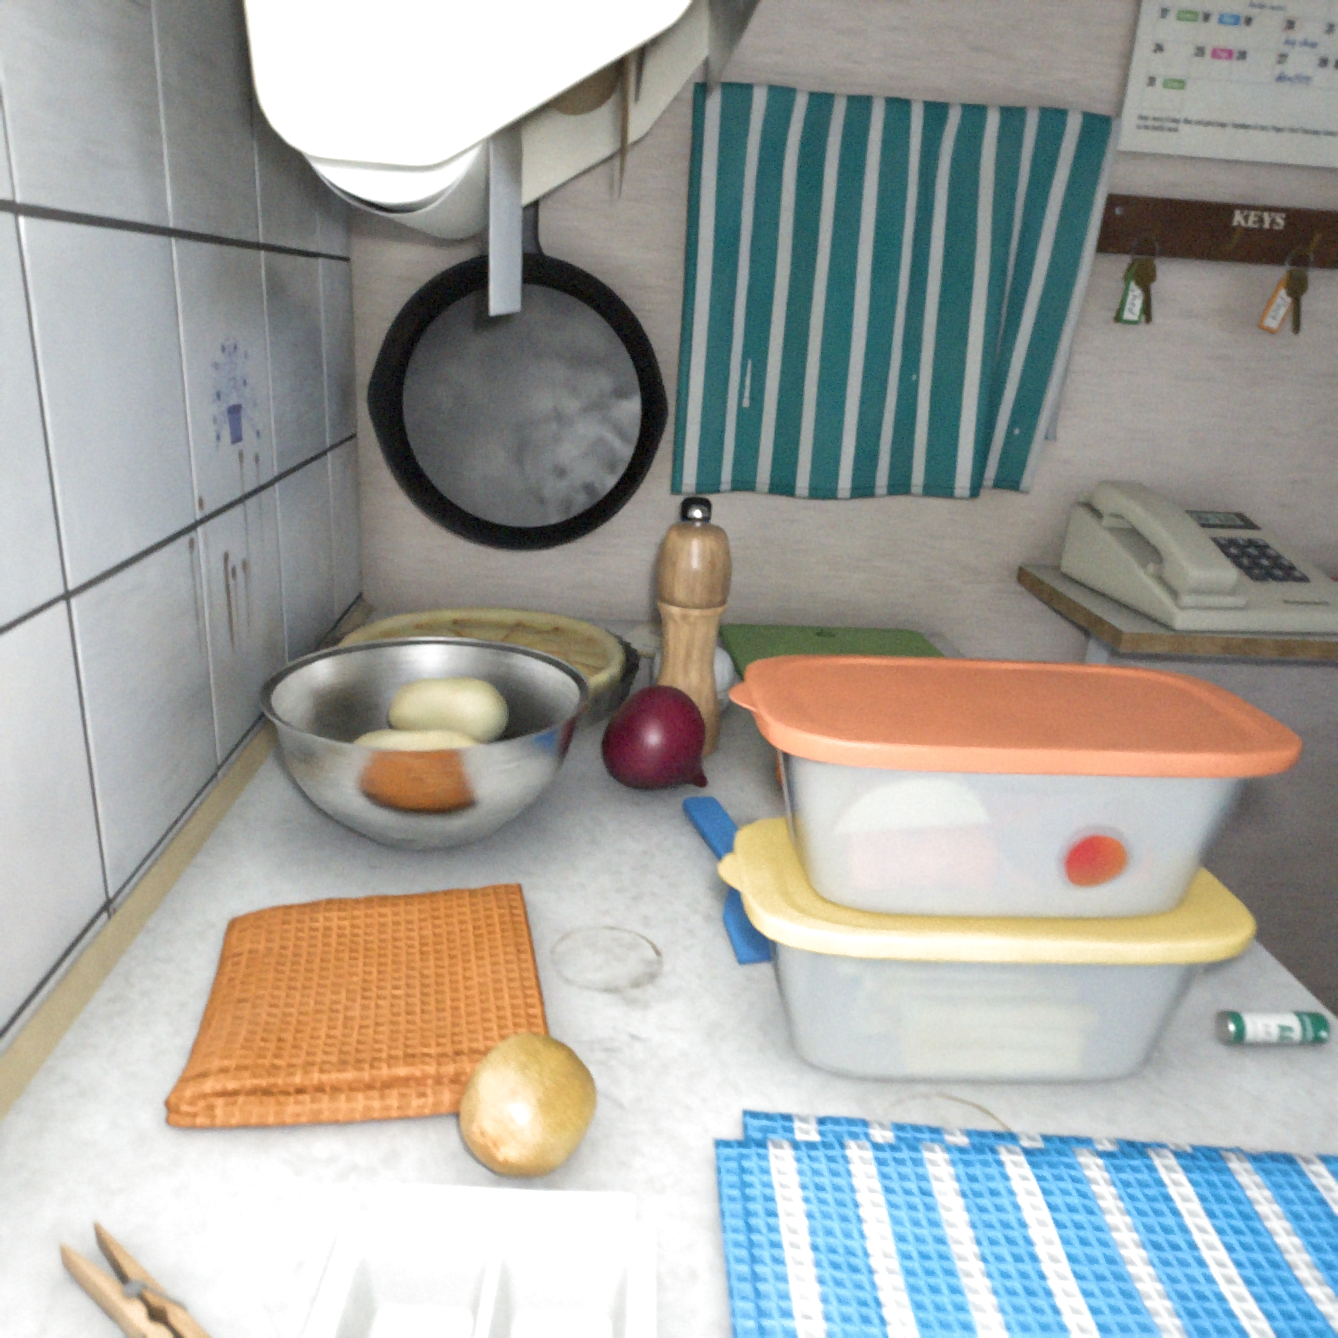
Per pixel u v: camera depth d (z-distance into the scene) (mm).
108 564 499
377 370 934
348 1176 388
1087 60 942
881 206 914
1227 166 979
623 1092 438
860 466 981
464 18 455
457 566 1062
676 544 719
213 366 625
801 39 923
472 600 1074
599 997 497
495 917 530
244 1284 344
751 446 996
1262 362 1042
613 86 721
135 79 507
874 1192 388
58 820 460
